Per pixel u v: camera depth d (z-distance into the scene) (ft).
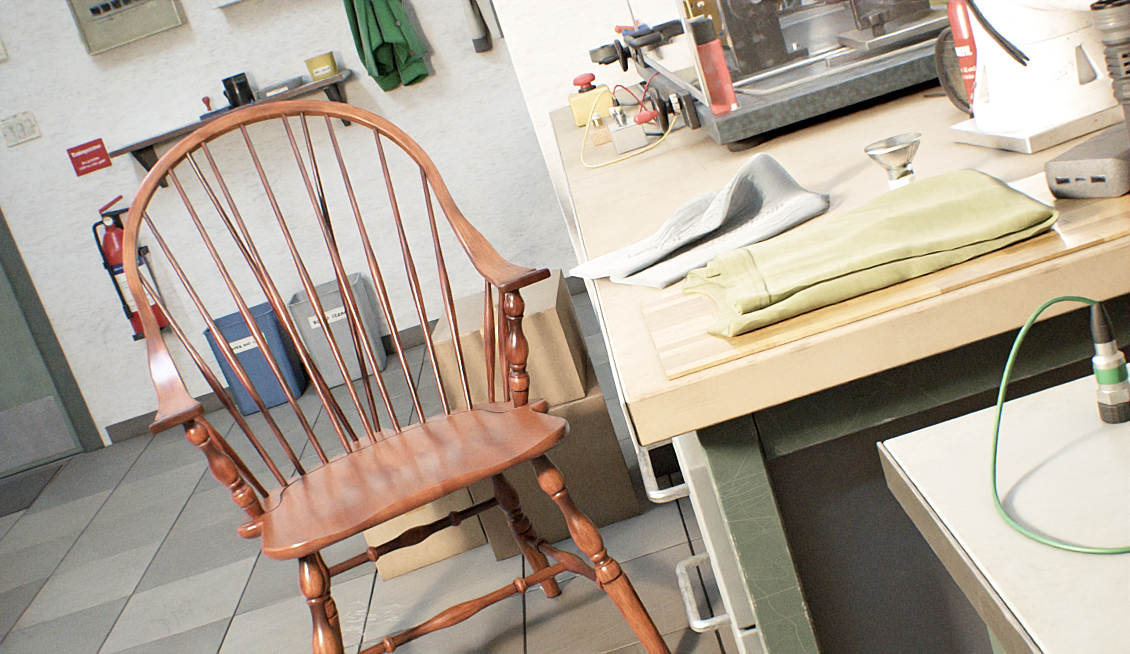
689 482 3.370
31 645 10.748
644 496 9.765
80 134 15.172
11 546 13.523
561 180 9.365
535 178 15.583
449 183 15.549
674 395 3.011
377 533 9.684
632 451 10.673
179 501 13.172
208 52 14.993
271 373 15.331
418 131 15.363
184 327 15.866
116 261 15.145
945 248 3.149
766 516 3.211
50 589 11.902
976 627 3.509
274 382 15.366
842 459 3.356
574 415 9.243
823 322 3.051
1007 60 4.019
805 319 3.111
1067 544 2.099
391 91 15.221
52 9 14.768
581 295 15.874
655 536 9.077
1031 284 2.980
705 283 3.629
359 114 8.134
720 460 3.165
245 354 15.234
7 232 15.388
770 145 5.355
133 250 7.699
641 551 8.927
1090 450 2.390
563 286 9.892
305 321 15.149
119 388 16.034
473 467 6.762
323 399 7.989
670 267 3.925
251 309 15.735
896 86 5.286
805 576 3.442
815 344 2.994
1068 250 3.002
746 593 3.310
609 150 6.535
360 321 8.079
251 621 9.839
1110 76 3.059
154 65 15.001
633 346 3.374
